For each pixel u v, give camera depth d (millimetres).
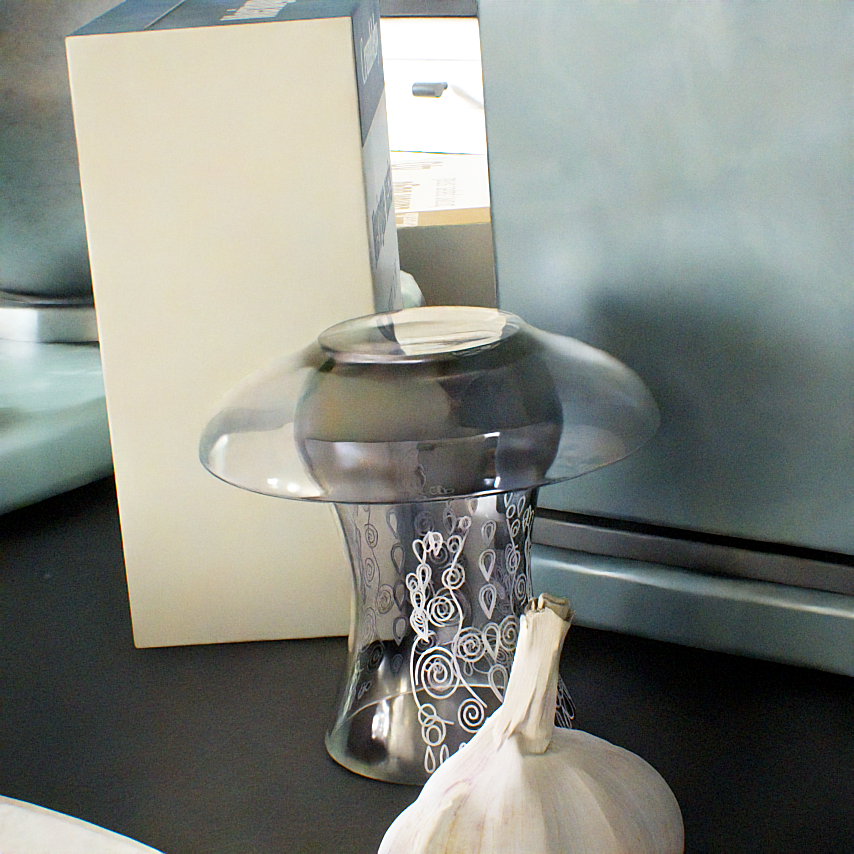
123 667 618
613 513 593
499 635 532
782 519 562
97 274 601
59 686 608
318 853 500
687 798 514
